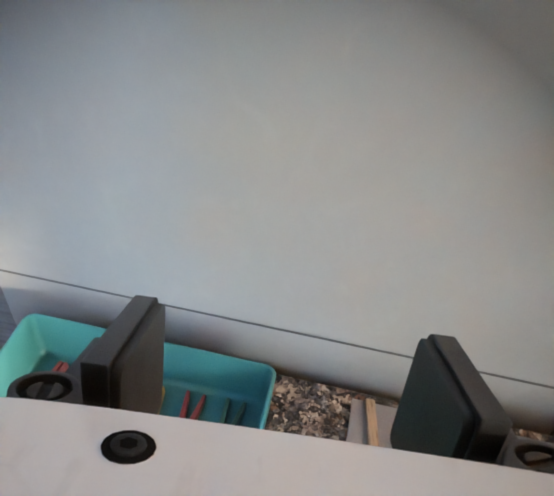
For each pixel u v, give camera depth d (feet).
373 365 1.468
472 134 0.937
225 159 1.096
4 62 1.055
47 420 0.179
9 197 1.329
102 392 0.308
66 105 1.093
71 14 0.952
